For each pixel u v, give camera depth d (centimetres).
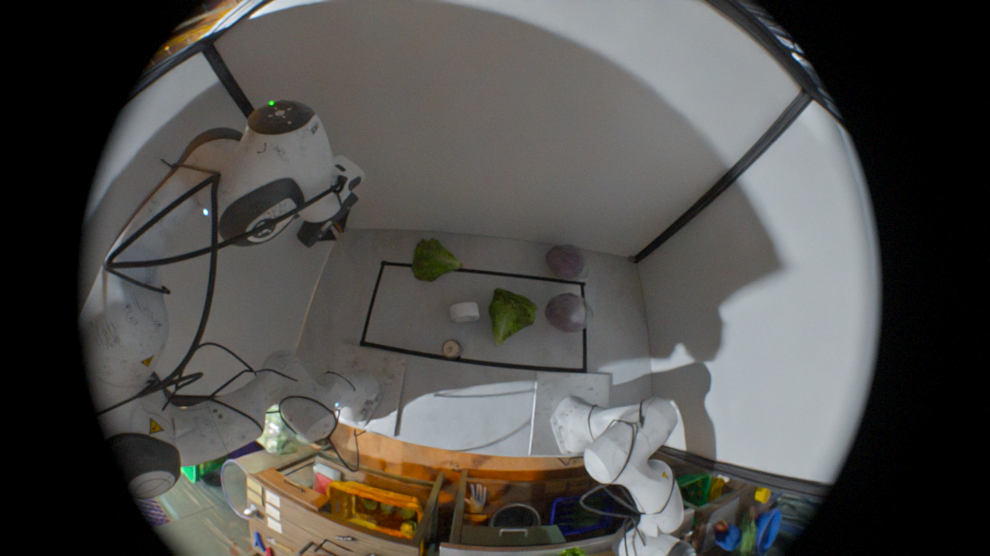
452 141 51.2
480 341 76.6
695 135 31.8
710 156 34.6
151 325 7.7
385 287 84.2
